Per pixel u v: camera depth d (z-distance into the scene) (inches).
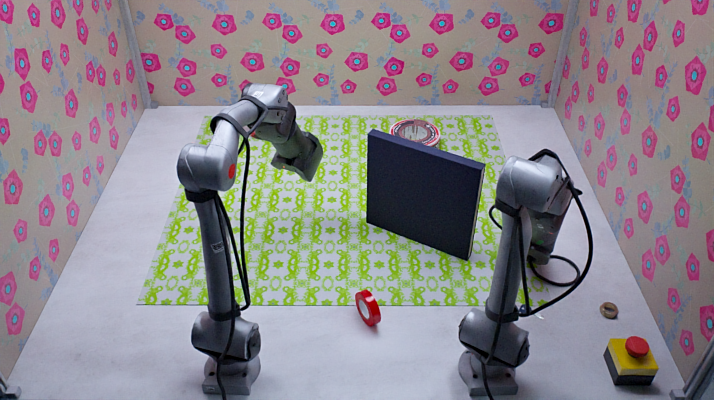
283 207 60.91
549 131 71.17
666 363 46.46
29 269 49.07
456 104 75.83
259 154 67.98
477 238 57.19
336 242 56.95
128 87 70.45
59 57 54.03
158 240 57.53
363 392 44.80
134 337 48.84
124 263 55.24
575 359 46.83
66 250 55.36
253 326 43.18
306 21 69.34
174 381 45.66
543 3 67.69
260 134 45.84
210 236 38.33
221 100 75.89
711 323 41.73
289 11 68.63
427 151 50.52
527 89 74.40
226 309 41.63
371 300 47.95
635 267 53.14
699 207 43.21
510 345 41.86
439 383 45.32
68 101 55.74
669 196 47.37
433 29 69.75
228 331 42.36
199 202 36.89
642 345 44.03
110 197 62.55
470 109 75.09
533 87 74.22
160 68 73.24
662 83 48.45
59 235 54.05
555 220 43.92
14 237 46.91
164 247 56.65
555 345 47.85
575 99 67.72
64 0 54.94
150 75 73.84
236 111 38.23
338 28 69.81
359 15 68.82
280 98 42.81
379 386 45.17
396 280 53.19
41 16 50.92
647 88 50.95
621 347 45.09
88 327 49.65
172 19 69.38
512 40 70.46
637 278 52.76
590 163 63.39
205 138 70.54
